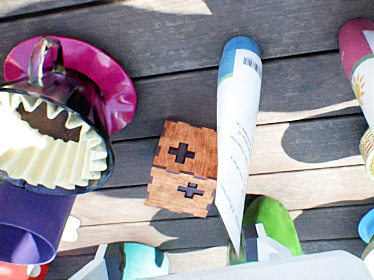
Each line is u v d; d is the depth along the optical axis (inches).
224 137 7.70
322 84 12.64
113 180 16.62
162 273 19.89
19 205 12.41
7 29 11.74
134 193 17.20
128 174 16.29
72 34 11.76
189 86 12.94
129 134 14.64
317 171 15.65
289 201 17.10
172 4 10.94
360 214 17.53
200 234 19.32
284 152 14.94
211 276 7.57
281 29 11.33
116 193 17.26
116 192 17.21
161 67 12.45
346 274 7.44
